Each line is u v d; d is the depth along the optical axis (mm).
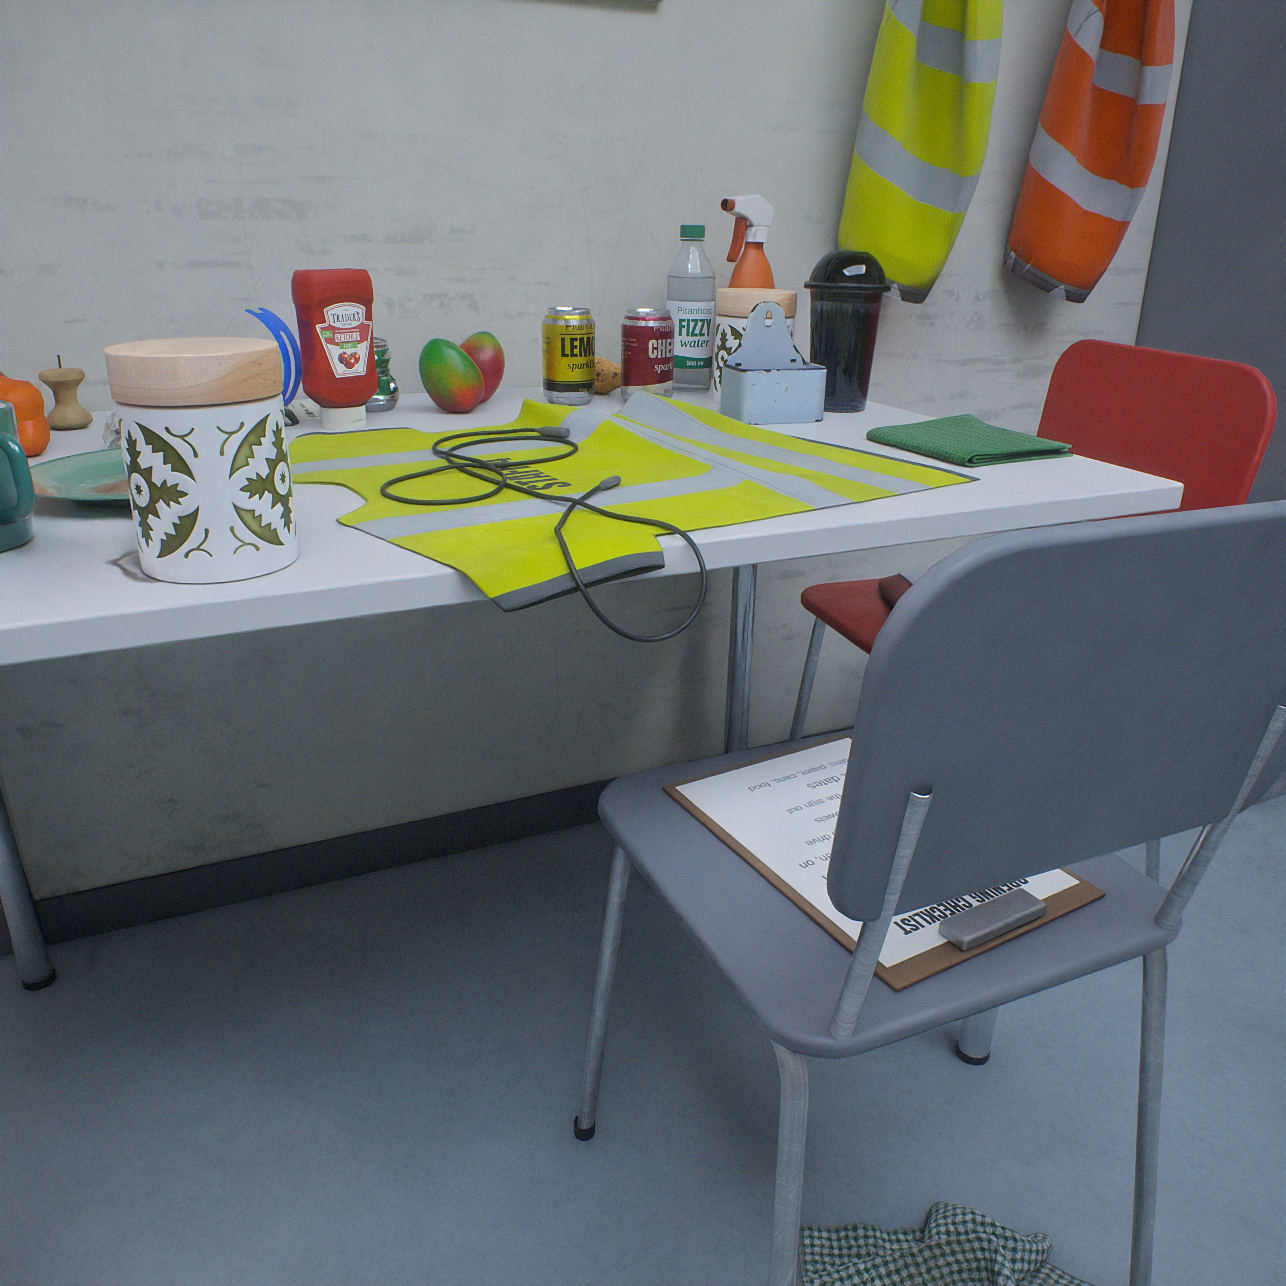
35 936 1305
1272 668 644
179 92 1136
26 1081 1182
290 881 1535
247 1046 1248
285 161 1207
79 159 1117
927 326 1688
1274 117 1595
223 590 627
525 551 693
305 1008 1313
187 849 1456
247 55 1151
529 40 1274
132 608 596
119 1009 1299
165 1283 958
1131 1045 1276
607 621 692
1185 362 1311
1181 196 1767
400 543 720
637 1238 1020
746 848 870
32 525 716
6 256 1120
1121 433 1408
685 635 1697
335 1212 1038
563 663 1616
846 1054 674
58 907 1395
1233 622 600
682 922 795
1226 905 1550
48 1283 952
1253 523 560
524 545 710
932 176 1459
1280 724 675
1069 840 649
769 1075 1226
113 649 598
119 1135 1117
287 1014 1302
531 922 1489
